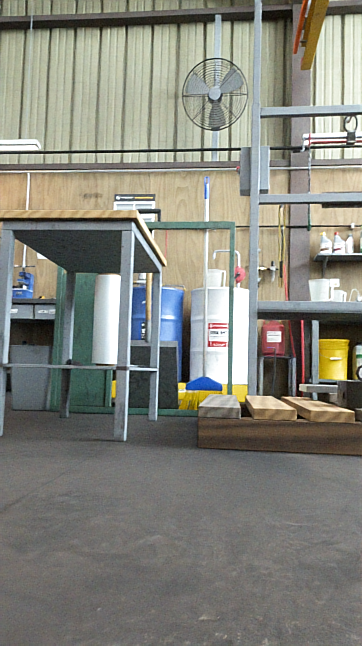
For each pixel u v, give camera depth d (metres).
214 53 5.493
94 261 2.271
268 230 5.021
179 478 1.126
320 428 1.548
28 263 5.241
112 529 0.756
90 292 2.796
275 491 1.029
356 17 5.367
